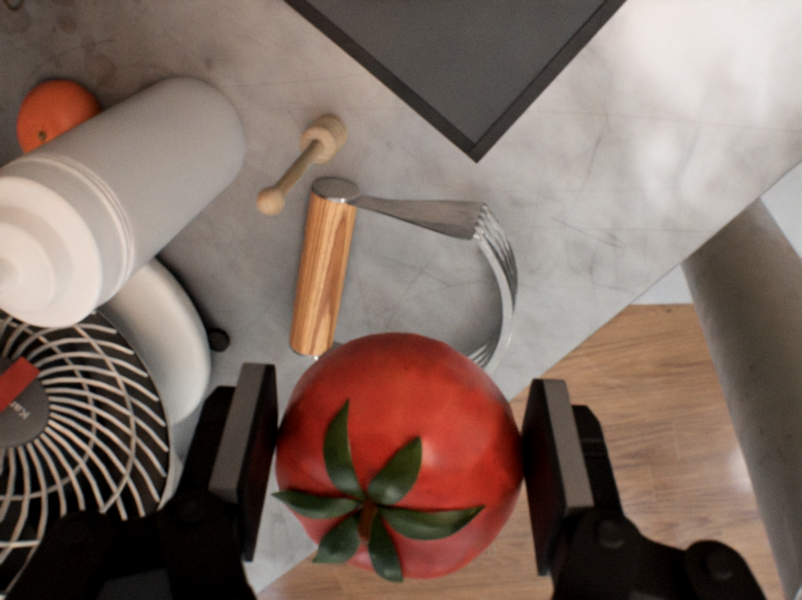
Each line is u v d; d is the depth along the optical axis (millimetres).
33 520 442
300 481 162
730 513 1537
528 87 383
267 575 592
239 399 153
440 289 448
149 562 124
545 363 458
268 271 463
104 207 294
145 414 426
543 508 147
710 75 366
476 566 1729
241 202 444
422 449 147
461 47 380
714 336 862
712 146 382
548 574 147
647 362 1410
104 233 291
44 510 326
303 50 397
